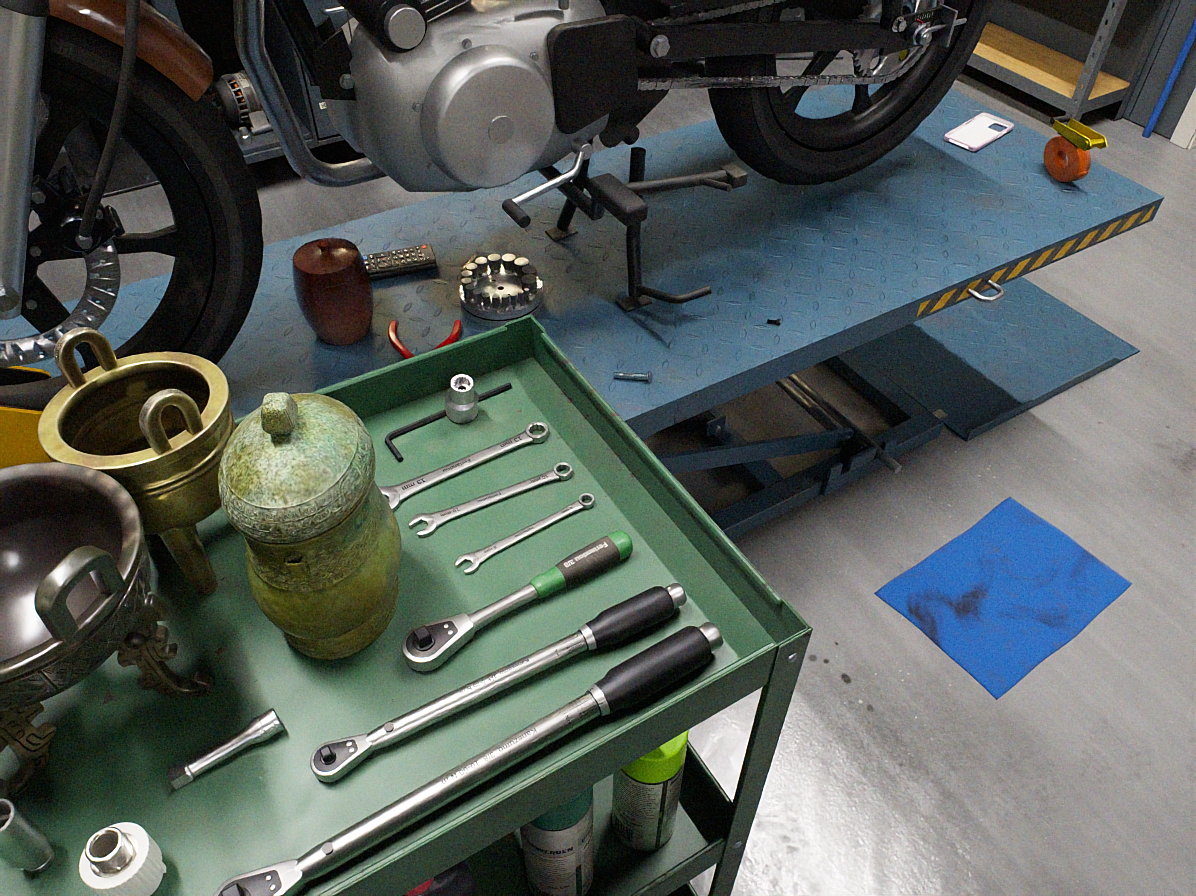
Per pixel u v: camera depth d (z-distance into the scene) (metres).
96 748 0.623
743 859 1.394
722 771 1.492
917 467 1.977
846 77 1.439
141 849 0.536
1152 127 3.032
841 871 1.383
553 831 0.732
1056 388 2.120
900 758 1.510
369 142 1.126
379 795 0.602
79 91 0.947
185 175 1.053
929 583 1.758
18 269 0.952
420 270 1.498
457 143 1.086
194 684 0.645
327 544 0.592
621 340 1.383
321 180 1.309
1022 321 2.334
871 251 1.559
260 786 0.605
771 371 1.374
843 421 1.942
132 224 2.625
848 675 1.618
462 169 1.113
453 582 0.723
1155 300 2.413
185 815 0.591
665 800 0.831
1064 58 3.213
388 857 0.525
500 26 1.080
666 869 0.899
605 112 1.201
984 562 1.795
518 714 0.643
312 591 0.608
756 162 1.522
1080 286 2.455
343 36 1.053
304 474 0.566
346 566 0.613
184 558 0.670
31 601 0.604
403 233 1.585
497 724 0.638
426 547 0.747
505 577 0.726
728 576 0.715
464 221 1.614
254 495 0.561
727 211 1.646
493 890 0.884
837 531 1.849
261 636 0.686
